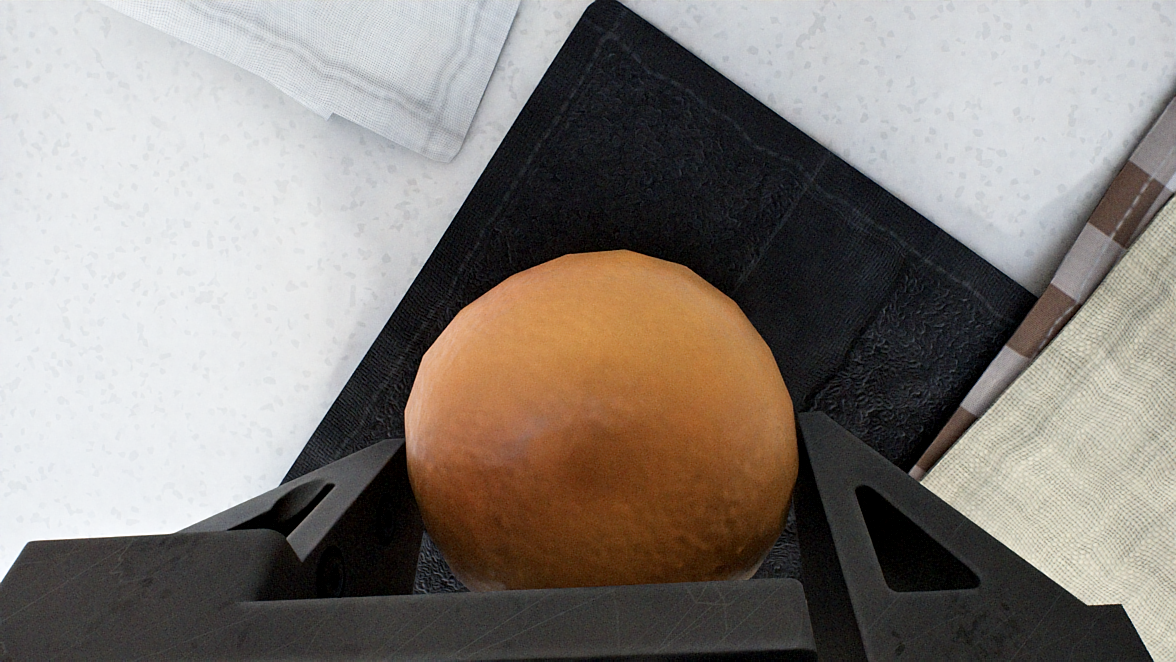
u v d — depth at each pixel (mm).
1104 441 142
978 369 144
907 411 146
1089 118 142
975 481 144
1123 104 142
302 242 149
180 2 131
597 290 104
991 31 141
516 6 140
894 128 143
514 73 144
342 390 148
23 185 149
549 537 102
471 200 143
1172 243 141
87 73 146
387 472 118
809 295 144
